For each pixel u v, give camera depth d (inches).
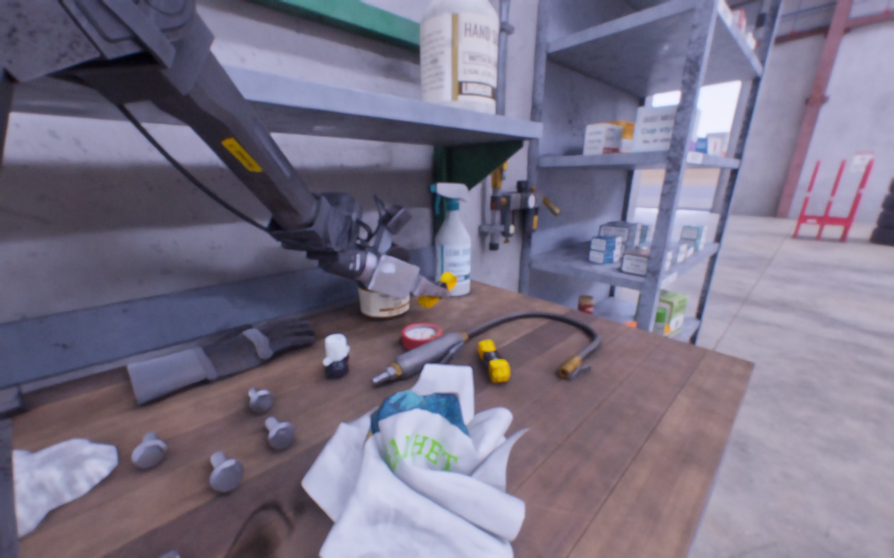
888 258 191.08
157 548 10.01
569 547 9.97
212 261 23.56
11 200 17.10
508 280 48.74
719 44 38.24
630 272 40.86
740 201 409.47
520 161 44.51
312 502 11.41
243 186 23.83
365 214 30.81
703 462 12.91
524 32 39.64
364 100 16.30
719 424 14.88
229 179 23.17
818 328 103.87
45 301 18.65
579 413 15.63
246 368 19.23
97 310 19.61
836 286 143.24
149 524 10.71
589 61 43.57
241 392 17.33
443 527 9.28
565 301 61.98
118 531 10.50
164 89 8.37
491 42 23.55
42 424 15.14
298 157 25.86
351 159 28.76
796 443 59.23
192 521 10.80
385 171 31.23
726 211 58.14
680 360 20.09
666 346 21.76
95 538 10.30
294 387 17.73
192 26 7.93
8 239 17.31
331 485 11.17
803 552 42.07
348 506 9.24
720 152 48.48
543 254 51.61
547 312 26.15
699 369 19.14
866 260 186.88
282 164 12.73
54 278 18.69
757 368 82.44
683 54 41.29
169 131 20.56
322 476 11.16
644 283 37.51
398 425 10.24
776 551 42.20
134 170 19.90
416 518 9.27
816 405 69.01
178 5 7.47
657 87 56.42
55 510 11.19
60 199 18.20
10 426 5.03
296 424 15.04
